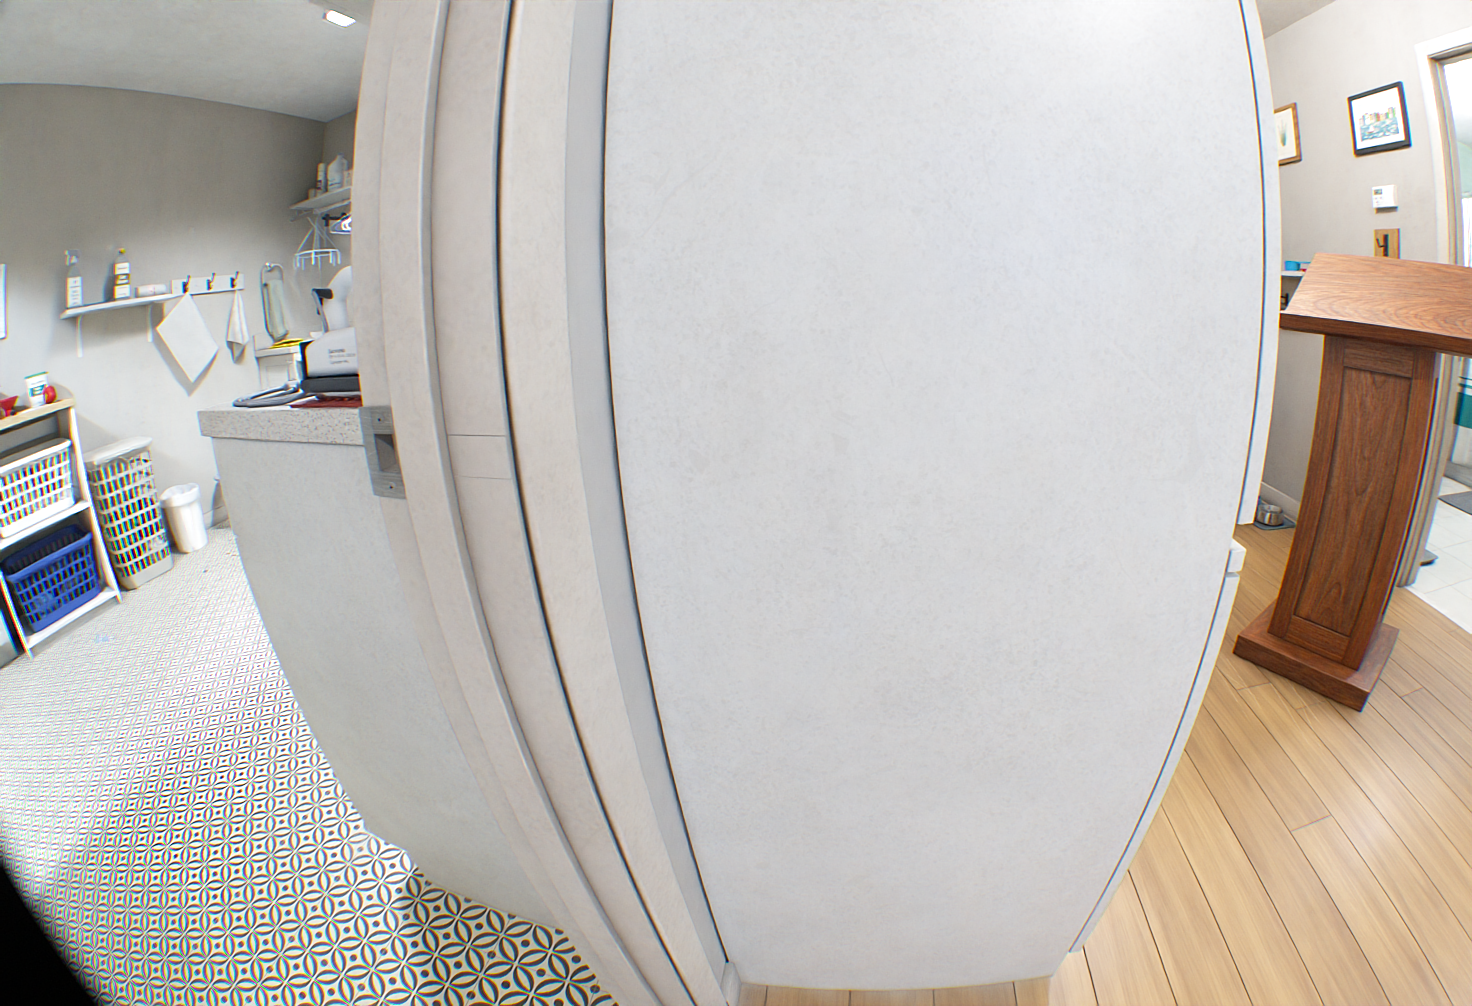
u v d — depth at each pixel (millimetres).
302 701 584
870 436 413
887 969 578
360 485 485
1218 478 406
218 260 1973
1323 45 1639
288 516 505
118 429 1319
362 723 573
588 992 545
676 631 456
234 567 1631
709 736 480
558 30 274
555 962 588
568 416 332
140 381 1474
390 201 249
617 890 371
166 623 1095
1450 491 2250
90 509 947
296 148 2433
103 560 999
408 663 533
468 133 250
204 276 1882
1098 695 453
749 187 380
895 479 418
